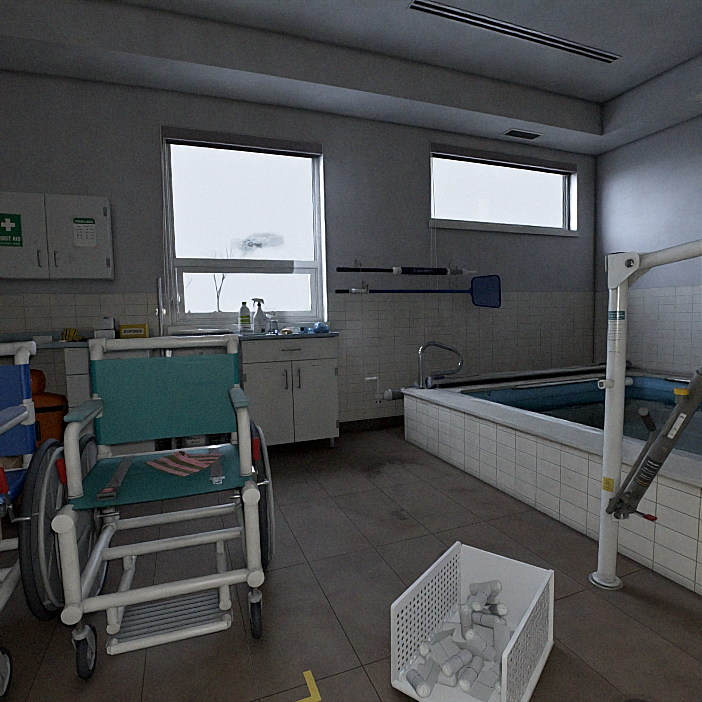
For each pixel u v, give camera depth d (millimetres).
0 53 2607
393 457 3143
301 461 3104
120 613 1222
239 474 1385
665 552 1616
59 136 2928
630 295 4409
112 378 1573
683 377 3764
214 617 1264
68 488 1214
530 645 1154
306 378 3230
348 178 3694
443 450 3042
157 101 3130
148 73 2914
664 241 4060
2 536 2059
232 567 1781
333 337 3285
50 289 2973
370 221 3792
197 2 2666
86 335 3055
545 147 4426
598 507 1887
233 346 1715
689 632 1331
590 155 4659
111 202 3071
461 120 3776
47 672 1236
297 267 3687
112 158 3053
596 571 1679
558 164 4496
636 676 1178
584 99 4024
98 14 2602
